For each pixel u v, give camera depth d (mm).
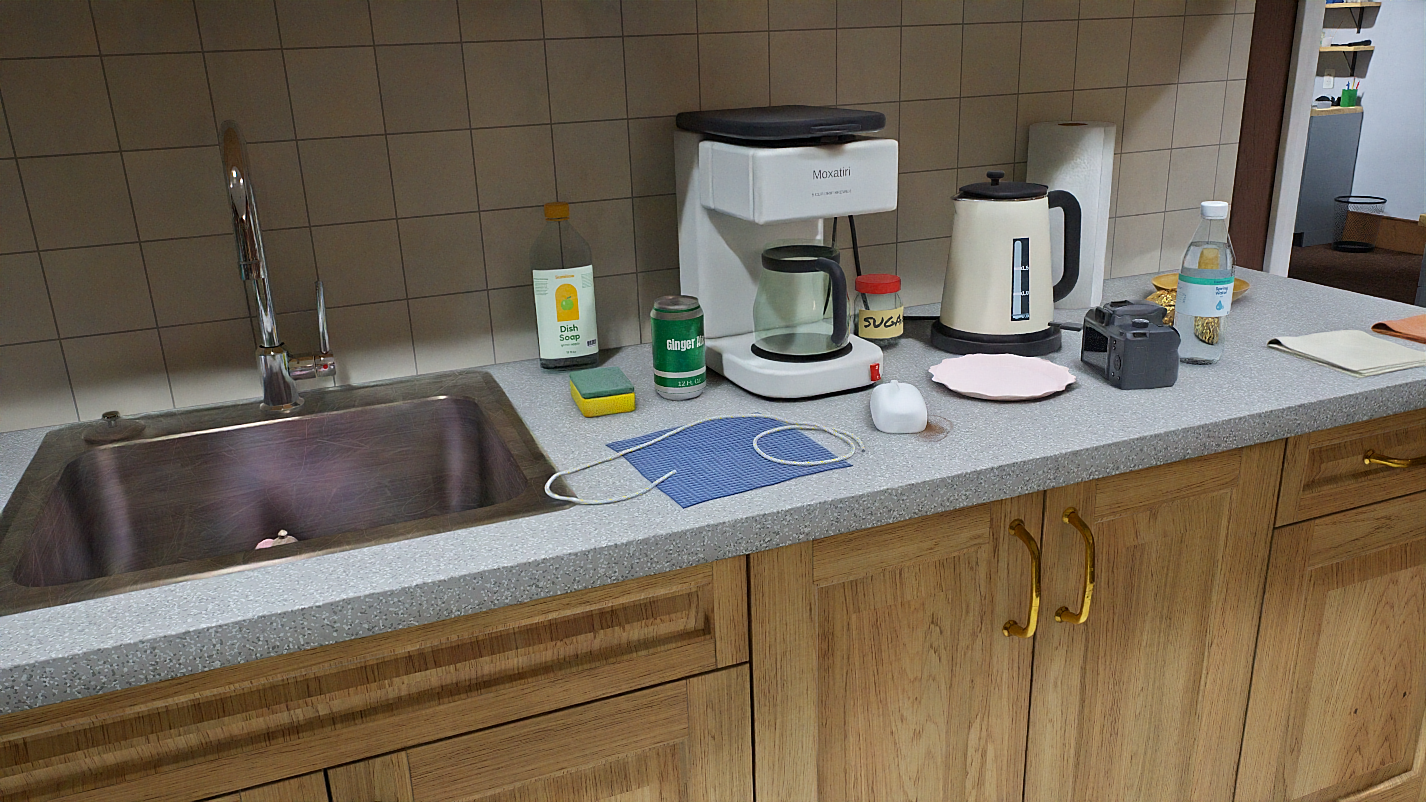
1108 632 1302
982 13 1636
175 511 1293
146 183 1289
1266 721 1466
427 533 995
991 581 1204
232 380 1390
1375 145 6303
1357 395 1280
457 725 1007
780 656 1124
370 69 1343
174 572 937
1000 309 1442
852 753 1203
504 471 1217
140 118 1267
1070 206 1502
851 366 1323
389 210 1401
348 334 1427
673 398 1337
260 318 1310
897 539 1137
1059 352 1475
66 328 1302
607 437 1223
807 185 1240
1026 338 1455
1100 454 1154
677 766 1126
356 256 1402
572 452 1182
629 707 1073
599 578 971
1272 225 1981
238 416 1331
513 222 1465
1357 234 6484
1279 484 1340
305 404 1367
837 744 1195
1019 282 1433
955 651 1219
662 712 1089
